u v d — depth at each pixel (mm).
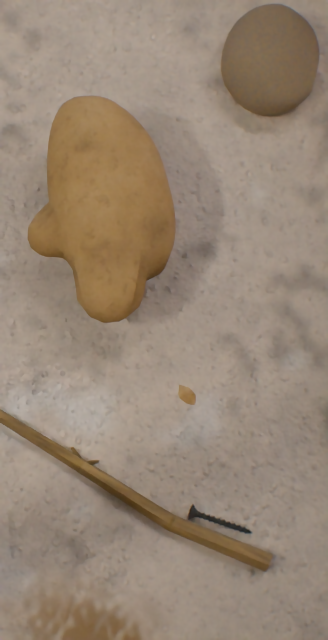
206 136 816
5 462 740
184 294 778
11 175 799
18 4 841
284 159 813
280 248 792
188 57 835
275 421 754
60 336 766
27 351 763
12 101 816
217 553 728
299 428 753
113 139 749
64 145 752
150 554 726
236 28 818
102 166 741
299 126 821
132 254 735
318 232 797
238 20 822
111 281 726
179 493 738
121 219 734
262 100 805
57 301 773
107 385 757
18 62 826
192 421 752
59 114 766
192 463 743
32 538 726
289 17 810
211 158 811
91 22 840
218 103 824
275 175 808
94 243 736
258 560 719
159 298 776
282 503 738
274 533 732
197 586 722
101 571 722
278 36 804
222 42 840
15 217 791
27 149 805
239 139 816
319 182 808
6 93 818
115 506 734
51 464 741
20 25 836
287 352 769
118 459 743
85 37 836
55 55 829
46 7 841
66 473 739
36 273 779
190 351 766
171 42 838
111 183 737
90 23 839
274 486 741
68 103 767
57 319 770
